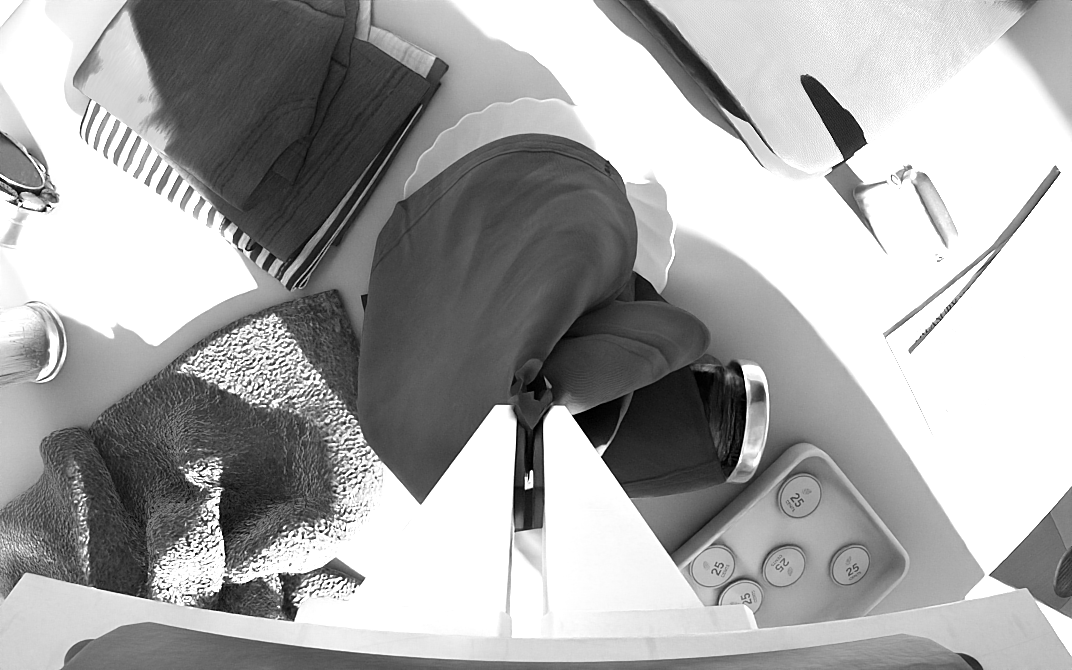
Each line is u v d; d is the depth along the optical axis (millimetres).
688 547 329
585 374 184
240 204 311
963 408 330
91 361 349
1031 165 322
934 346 328
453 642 67
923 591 339
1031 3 283
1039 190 322
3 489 357
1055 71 317
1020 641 59
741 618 85
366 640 66
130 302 345
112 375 348
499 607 94
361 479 332
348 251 339
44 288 347
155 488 341
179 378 341
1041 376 329
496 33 330
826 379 334
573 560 105
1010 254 323
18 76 341
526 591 346
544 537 121
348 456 331
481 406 186
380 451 285
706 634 67
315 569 342
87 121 321
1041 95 318
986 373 328
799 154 291
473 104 333
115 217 343
